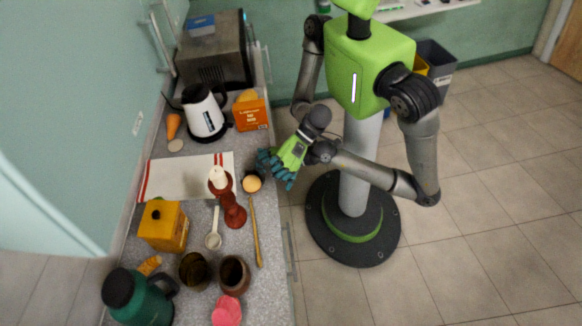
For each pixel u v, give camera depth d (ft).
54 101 0.902
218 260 2.073
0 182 0.706
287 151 2.274
